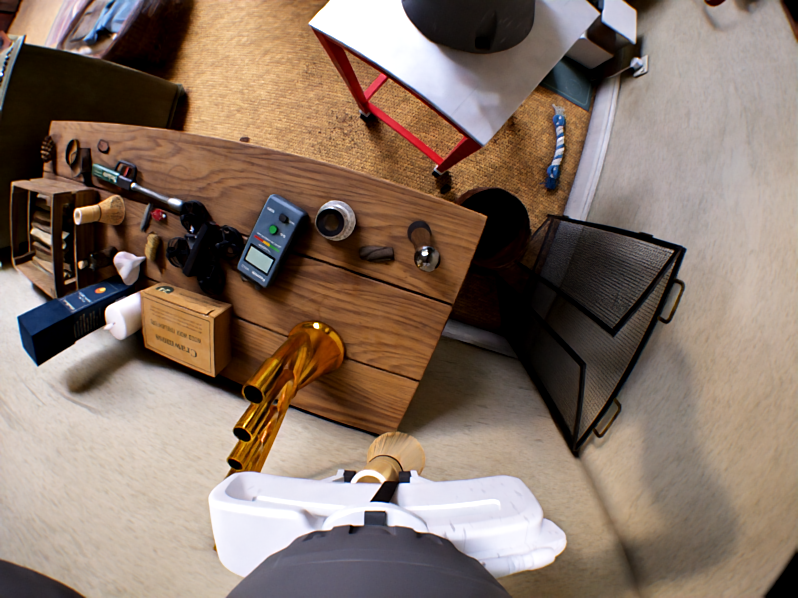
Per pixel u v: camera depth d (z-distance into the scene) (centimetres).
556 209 114.3
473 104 43.1
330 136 115.4
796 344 13.1
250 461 22.5
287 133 116.4
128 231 49.5
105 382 41.6
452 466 54.8
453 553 7.1
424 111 109.3
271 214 43.2
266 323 51.5
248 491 15.2
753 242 26.9
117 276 51.7
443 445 60.3
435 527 12.2
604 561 31.6
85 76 54.0
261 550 11.2
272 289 49.5
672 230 53.7
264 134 117.2
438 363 95.2
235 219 46.7
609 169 87.0
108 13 61.9
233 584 22.5
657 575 20.7
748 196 27.8
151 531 23.8
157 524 25.2
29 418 24.2
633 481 42.5
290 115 114.1
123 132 43.6
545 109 102.7
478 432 67.3
